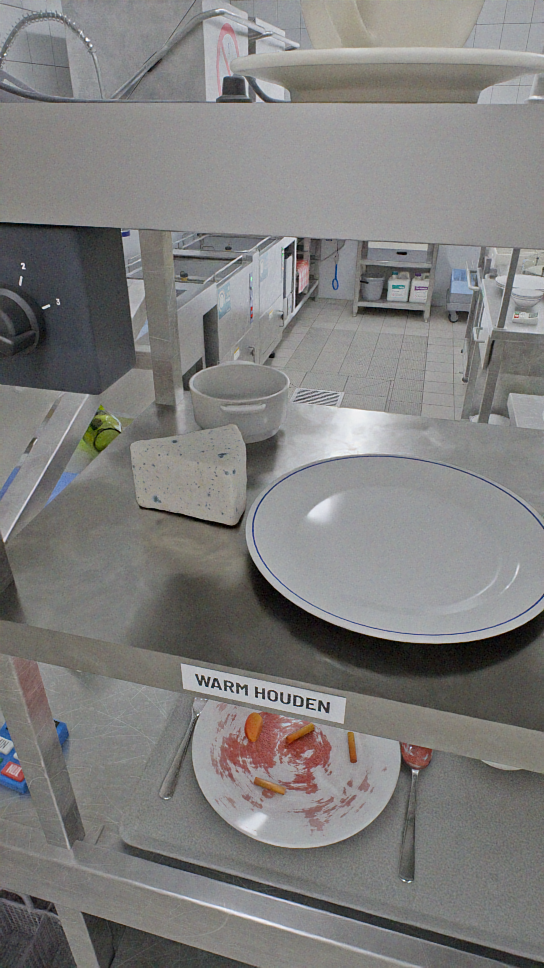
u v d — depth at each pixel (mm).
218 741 796
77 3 2509
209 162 261
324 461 632
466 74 263
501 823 719
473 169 238
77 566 518
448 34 278
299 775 761
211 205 270
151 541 548
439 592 480
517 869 675
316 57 251
